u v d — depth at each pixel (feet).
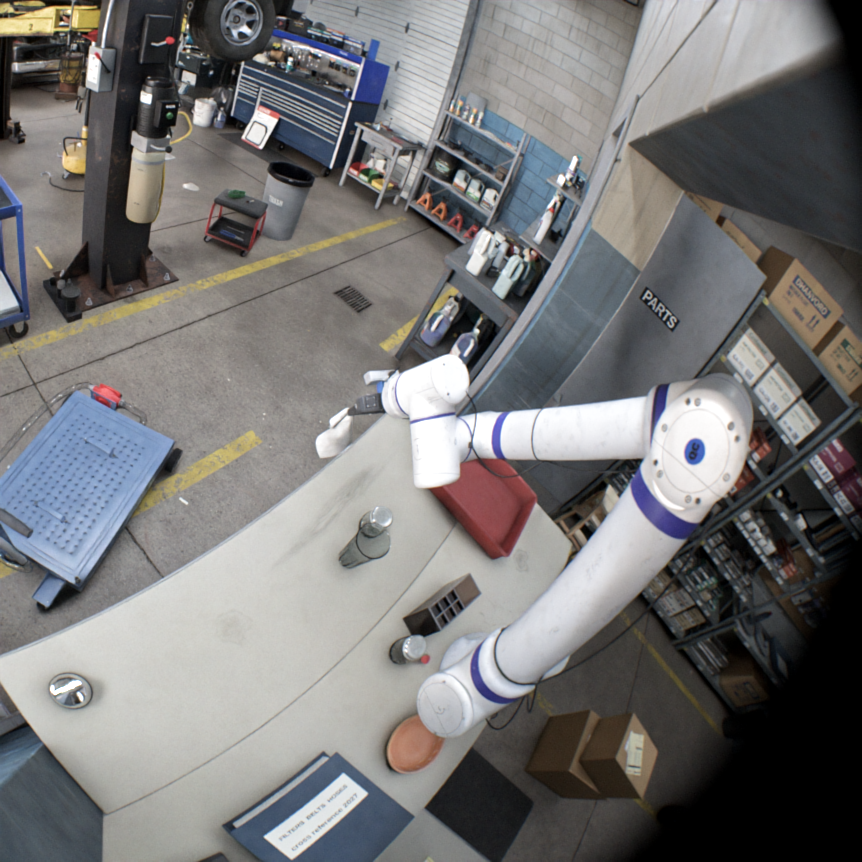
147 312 9.297
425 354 8.682
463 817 1.662
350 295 11.023
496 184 13.620
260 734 1.662
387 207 16.221
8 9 11.577
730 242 2.088
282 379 8.433
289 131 17.478
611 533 0.872
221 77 20.459
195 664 2.066
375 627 2.289
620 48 6.580
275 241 12.355
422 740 1.448
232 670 2.047
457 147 14.261
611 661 2.980
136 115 7.155
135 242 9.228
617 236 2.064
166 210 12.713
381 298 11.128
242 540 2.824
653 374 3.721
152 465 5.997
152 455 6.142
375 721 1.669
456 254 7.694
